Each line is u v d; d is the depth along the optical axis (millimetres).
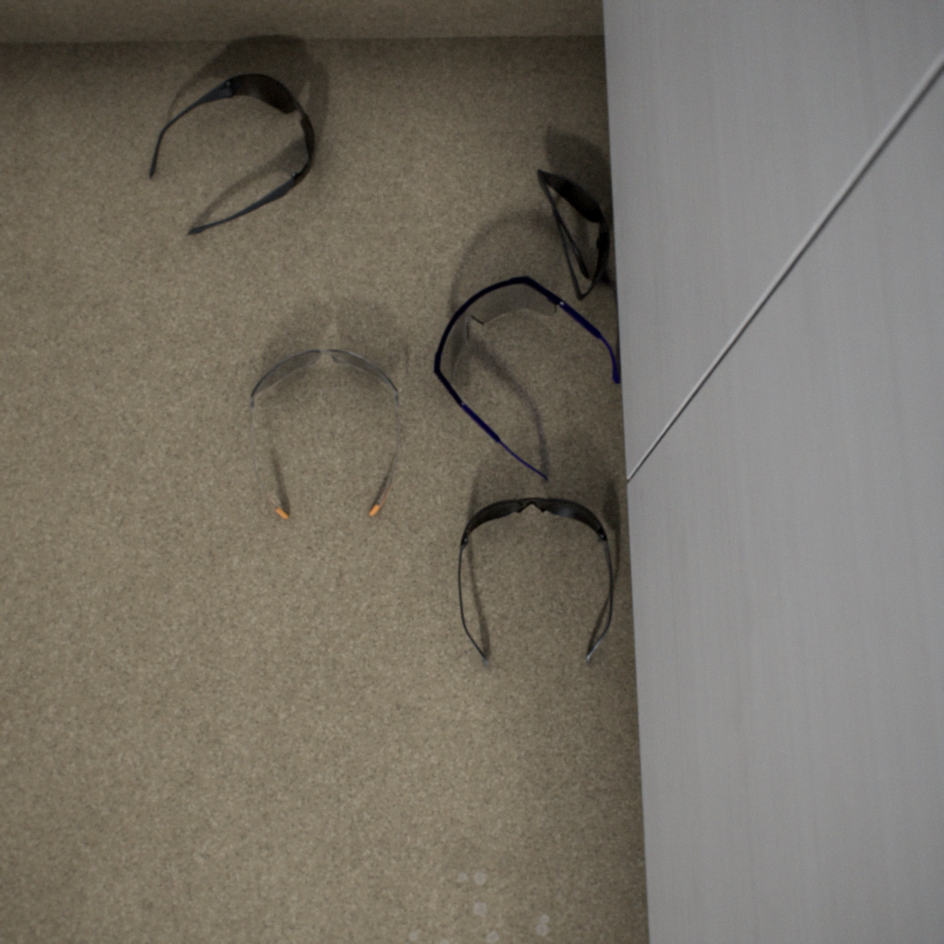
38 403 1124
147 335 1139
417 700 1065
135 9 1154
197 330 1141
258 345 1138
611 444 1118
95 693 1065
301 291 1150
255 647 1075
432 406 1125
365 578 1089
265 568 1091
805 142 482
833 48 444
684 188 734
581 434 1120
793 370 504
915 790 377
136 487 1107
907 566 380
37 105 1192
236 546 1095
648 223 871
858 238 421
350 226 1165
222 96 1171
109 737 1057
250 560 1092
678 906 798
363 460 1113
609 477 1111
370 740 1057
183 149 1182
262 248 1160
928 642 364
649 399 880
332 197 1172
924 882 371
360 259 1158
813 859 488
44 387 1127
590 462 1114
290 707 1063
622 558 1094
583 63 1206
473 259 1158
